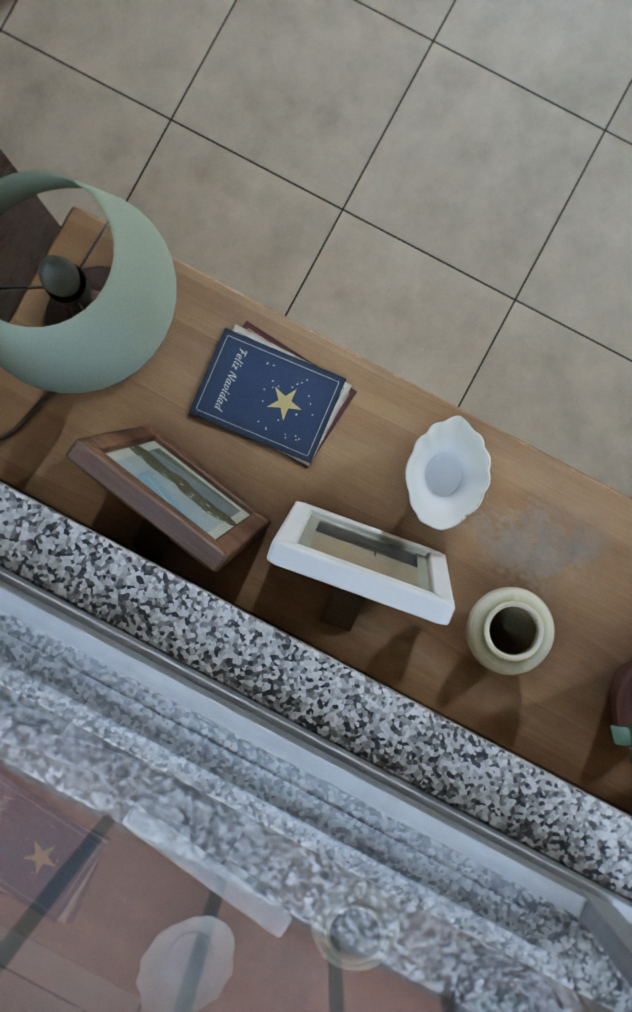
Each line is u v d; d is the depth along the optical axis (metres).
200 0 1.943
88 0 1.943
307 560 1.053
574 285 1.928
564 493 1.294
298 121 1.936
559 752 1.284
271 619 1.288
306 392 1.294
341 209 1.931
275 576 1.290
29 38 1.940
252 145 1.935
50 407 1.296
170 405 1.297
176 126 1.936
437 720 1.005
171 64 1.939
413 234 1.930
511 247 1.930
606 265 1.929
